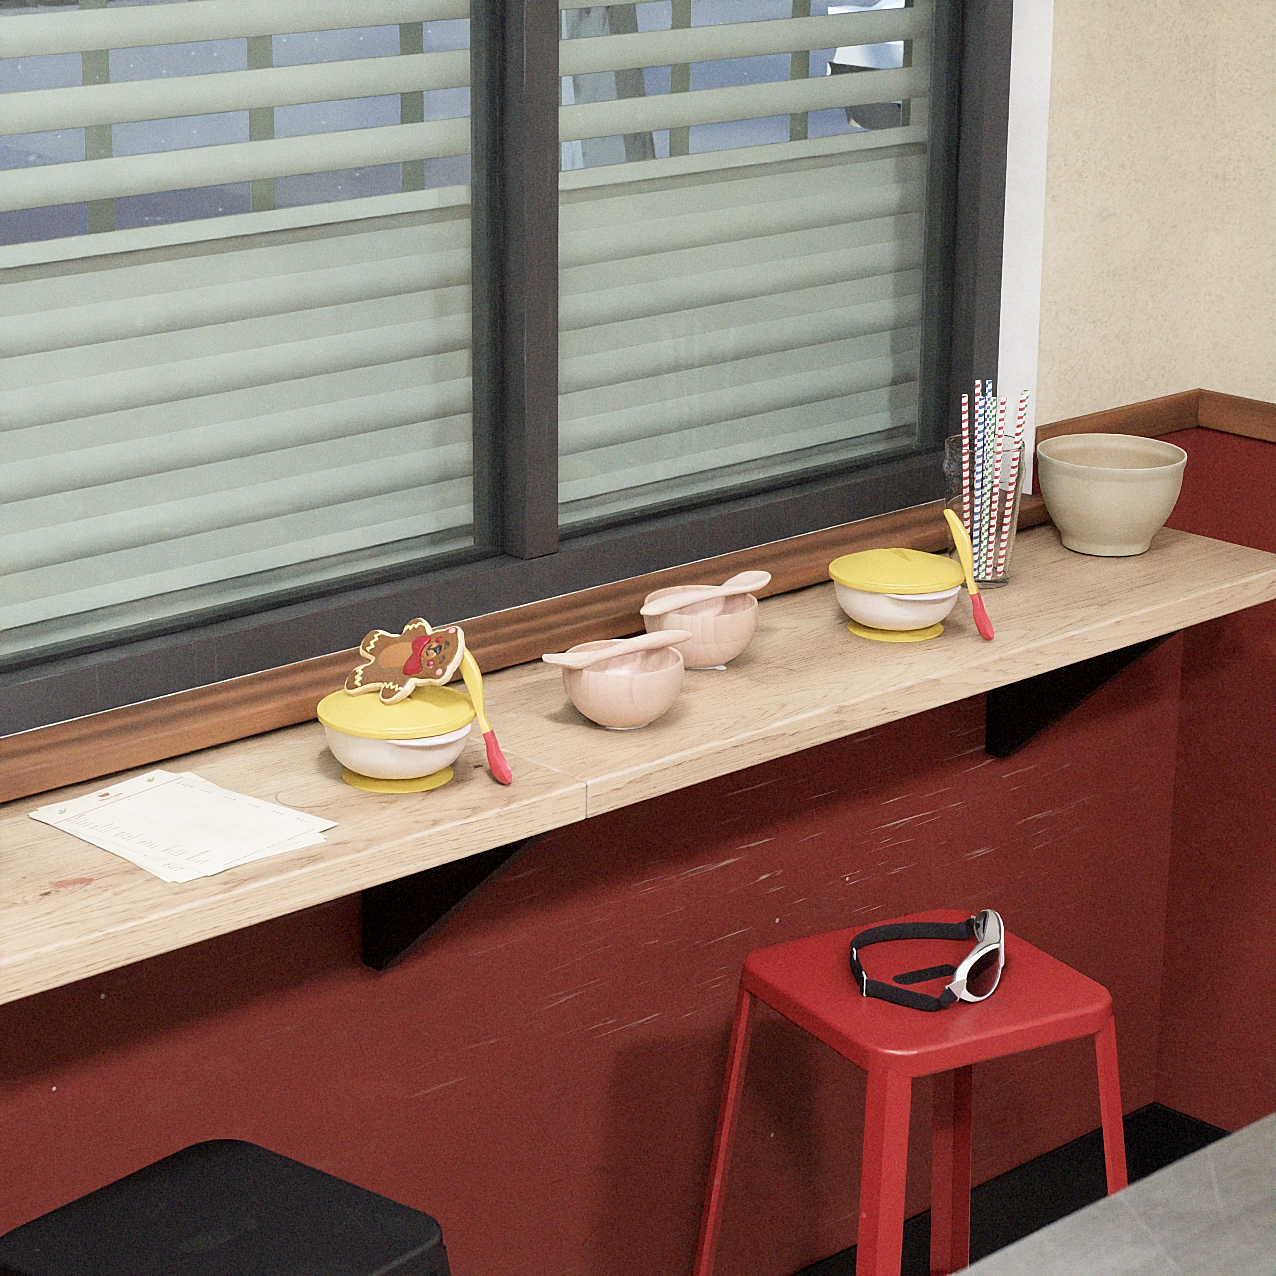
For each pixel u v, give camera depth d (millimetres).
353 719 2615
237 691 2793
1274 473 3609
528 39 2907
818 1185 3498
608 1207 3261
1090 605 3184
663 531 3176
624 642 2805
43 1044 2704
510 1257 3174
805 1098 3448
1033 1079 3741
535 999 3116
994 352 3478
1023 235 3426
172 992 2791
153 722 2709
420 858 2549
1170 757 3792
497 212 2970
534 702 2869
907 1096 2800
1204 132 3565
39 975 2308
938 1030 2831
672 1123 3302
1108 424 3547
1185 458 3345
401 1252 2424
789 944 3020
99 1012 2739
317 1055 2929
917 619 3043
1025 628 3105
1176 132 3529
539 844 3072
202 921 2404
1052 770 3631
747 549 3262
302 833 2533
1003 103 3396
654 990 3236
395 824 2562
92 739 2665
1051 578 3279
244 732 2744
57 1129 2735
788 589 3199
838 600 3083
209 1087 2846
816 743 2861
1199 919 3822
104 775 2669
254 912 2439
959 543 3060
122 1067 2770
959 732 3495
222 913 2417
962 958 2990
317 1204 2498
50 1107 2724
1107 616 3147
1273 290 3560
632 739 2771
